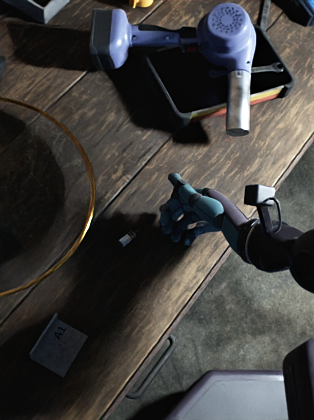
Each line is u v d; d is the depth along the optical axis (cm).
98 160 89.3
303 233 67.8
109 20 91.4
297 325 178.2
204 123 95.1
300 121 98.0
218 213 75.4
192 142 93.1
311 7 105.9
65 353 75.7
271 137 95.7
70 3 102.2
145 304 80.4
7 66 94.5
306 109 99.3
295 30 107.0
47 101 92.6
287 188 199.3
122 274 81.8
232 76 90.7
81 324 77.9
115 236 84.2
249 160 93.2
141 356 77.2
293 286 183.7
